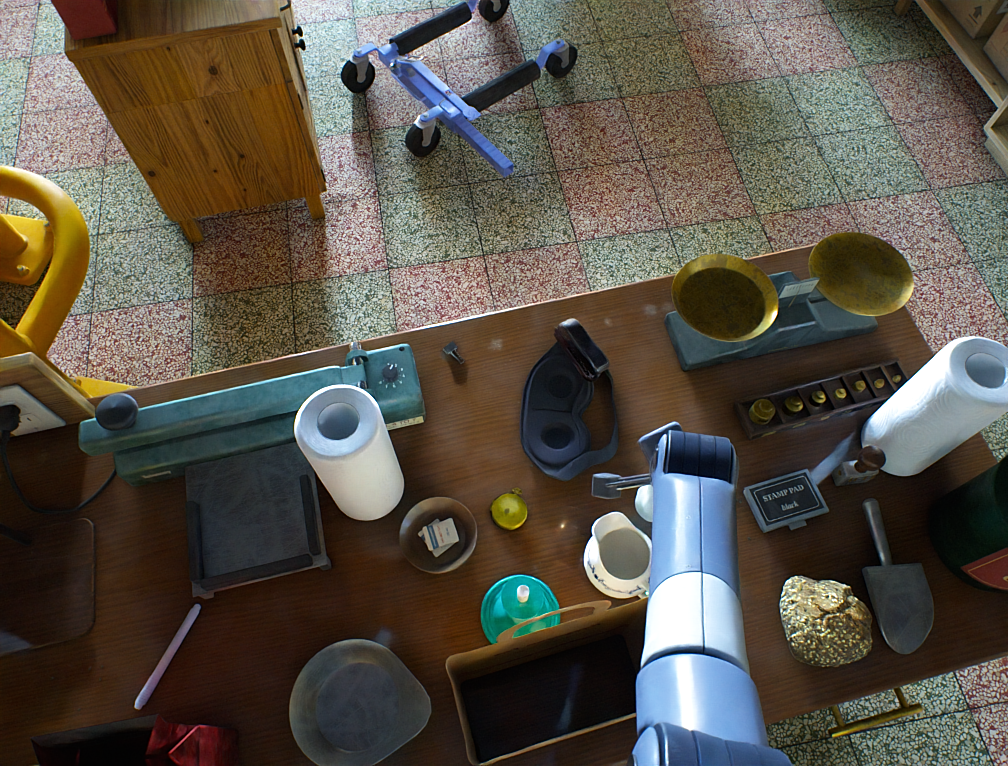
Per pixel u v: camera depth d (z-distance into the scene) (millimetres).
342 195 2432
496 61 2719
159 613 953
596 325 1148
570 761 874
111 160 2505
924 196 2423
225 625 946
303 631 942
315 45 2760
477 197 2427
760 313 1036
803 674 917
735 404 1071
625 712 898
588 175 2468
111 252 2330
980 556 909
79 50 1702
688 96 2634
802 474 1020
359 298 2249
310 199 2305
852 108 2605
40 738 692
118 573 976
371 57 2730
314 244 2342
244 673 920
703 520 602
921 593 942
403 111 2605
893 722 1713
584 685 912
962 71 2688
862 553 985
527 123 2577
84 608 948
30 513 1014
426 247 2335
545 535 998
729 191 2435
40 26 2813
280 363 1119
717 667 482
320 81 2674
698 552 575
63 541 988
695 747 411
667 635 521
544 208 2405
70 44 1706
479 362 1118
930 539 994
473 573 975
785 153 2510
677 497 630
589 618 744
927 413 900
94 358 2157
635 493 1024
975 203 2410
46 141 2545
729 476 670
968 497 919
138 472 989
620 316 1155
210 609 955
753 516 1009
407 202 2418
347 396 843
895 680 914
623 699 905
